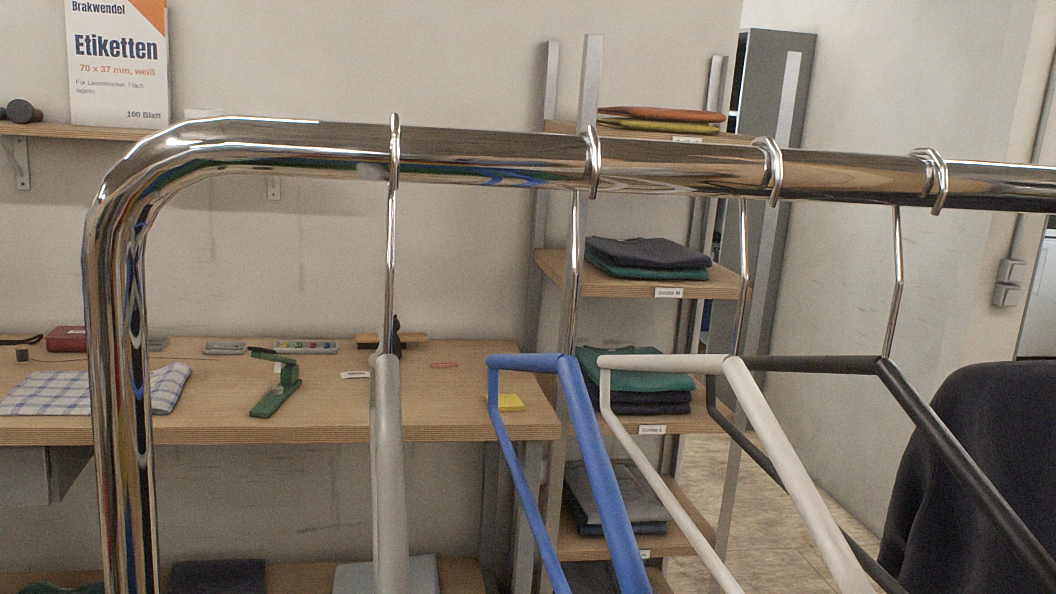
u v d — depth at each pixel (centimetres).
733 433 58.9
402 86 212.8
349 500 241.2
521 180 35.6
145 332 35.2
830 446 348.8
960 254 275.1
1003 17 257.8
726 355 41.1
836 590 280.1
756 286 198.7
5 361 191.3
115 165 32.9
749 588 277.8
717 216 458.7
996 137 253.6
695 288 196.3
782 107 187.7
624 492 229.3
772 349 399.3
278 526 239.3
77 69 192.1
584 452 34.4
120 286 33.6
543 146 35.3
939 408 68.9
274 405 174.3
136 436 35.6
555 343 239.7
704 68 225.9
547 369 41.4
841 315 342.8
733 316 394.2
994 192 39.7
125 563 36.7
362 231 220.9
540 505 231.5
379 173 34.5
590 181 35.4
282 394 180.4
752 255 387.4
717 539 216.4
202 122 32.9
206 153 32.7
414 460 241.5
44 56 195.8
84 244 33.2
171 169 32.7
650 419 206.2
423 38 210.5
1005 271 257.7
